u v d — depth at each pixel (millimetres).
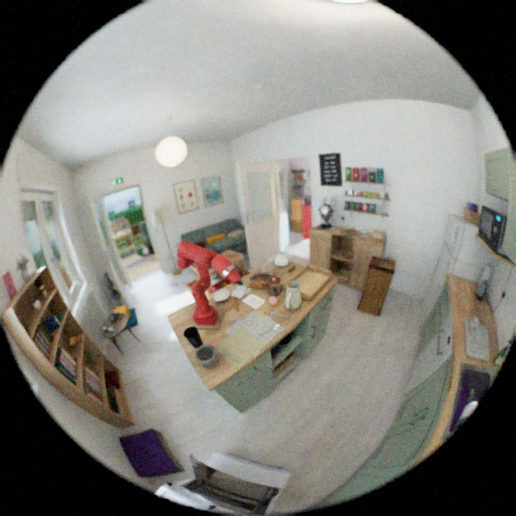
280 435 716
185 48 500
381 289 1626
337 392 1013
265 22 344
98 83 361
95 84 345
